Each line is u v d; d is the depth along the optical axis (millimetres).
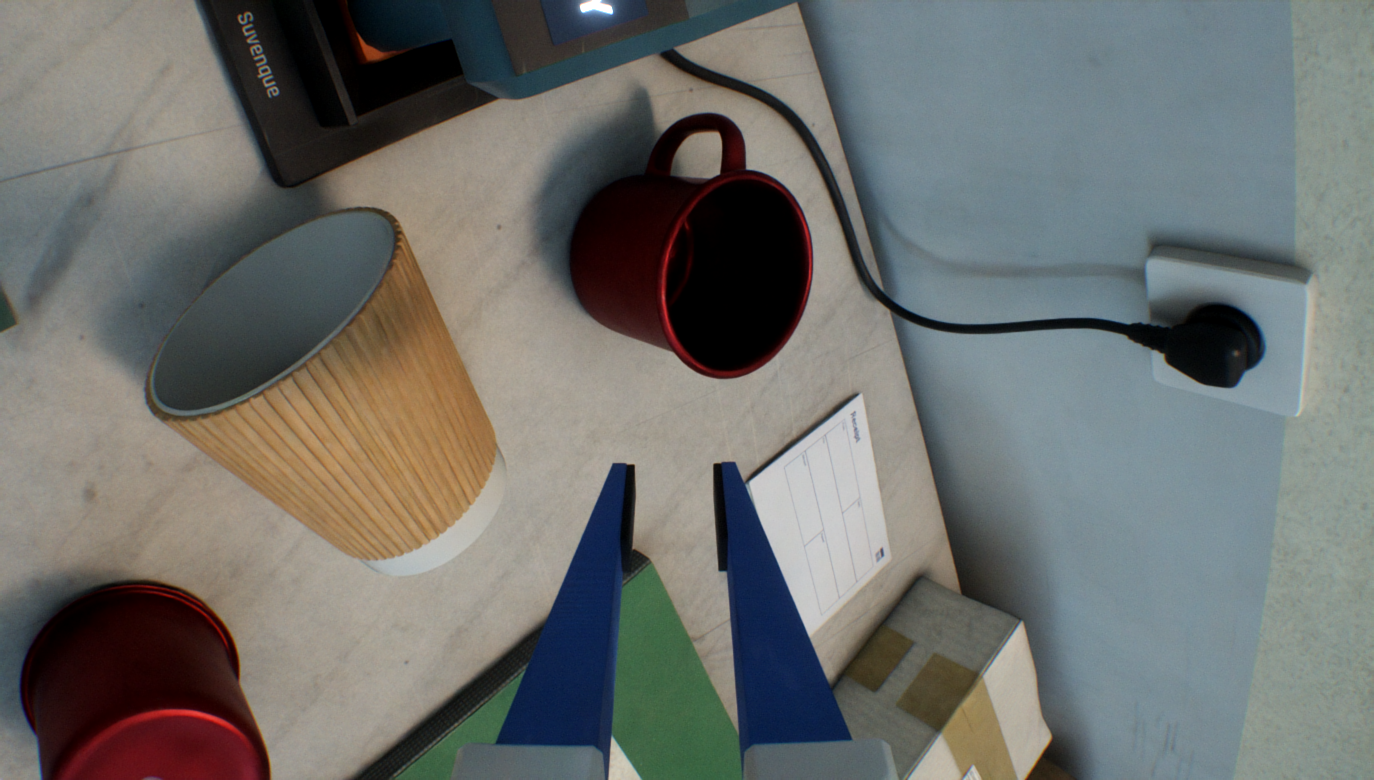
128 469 302
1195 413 446
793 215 383
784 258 402
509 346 397
